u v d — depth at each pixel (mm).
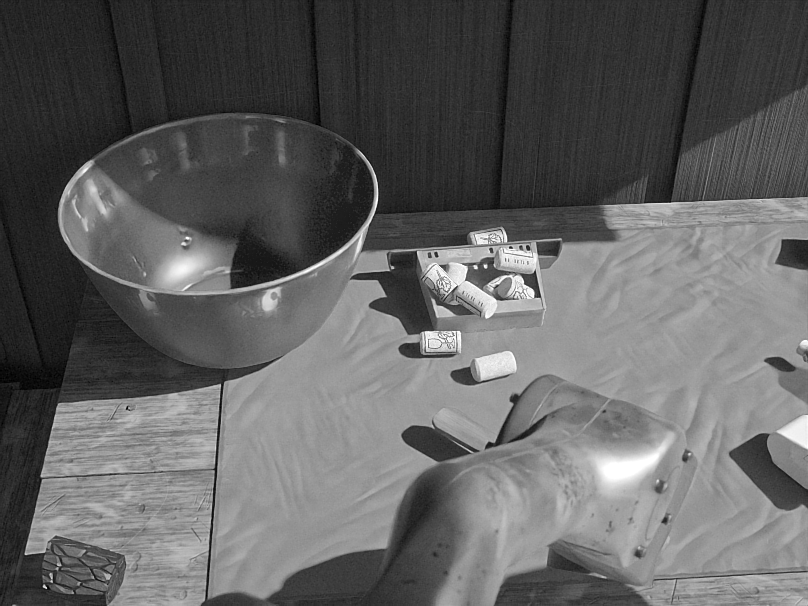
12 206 1240
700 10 1146
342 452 964
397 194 1265
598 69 1181
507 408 1005
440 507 330
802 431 932
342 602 850
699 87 1194
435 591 305
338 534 896
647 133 1236
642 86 1198
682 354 1060
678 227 1218
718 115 1218
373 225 1227
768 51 1181
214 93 1168
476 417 996
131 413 1005
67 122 1178
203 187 1134
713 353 1061
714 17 1143
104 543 892
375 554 881
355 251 976
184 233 1135
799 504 920
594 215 1242
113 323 1100
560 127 1224
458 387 1026
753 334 1082
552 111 1210
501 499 350
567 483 405
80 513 916
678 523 904
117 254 1074
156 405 1012
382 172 1245
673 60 1180
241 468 950
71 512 917
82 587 825
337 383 1030
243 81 1162
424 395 1018
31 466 1188
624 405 478
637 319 1100
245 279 1140
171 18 1112
